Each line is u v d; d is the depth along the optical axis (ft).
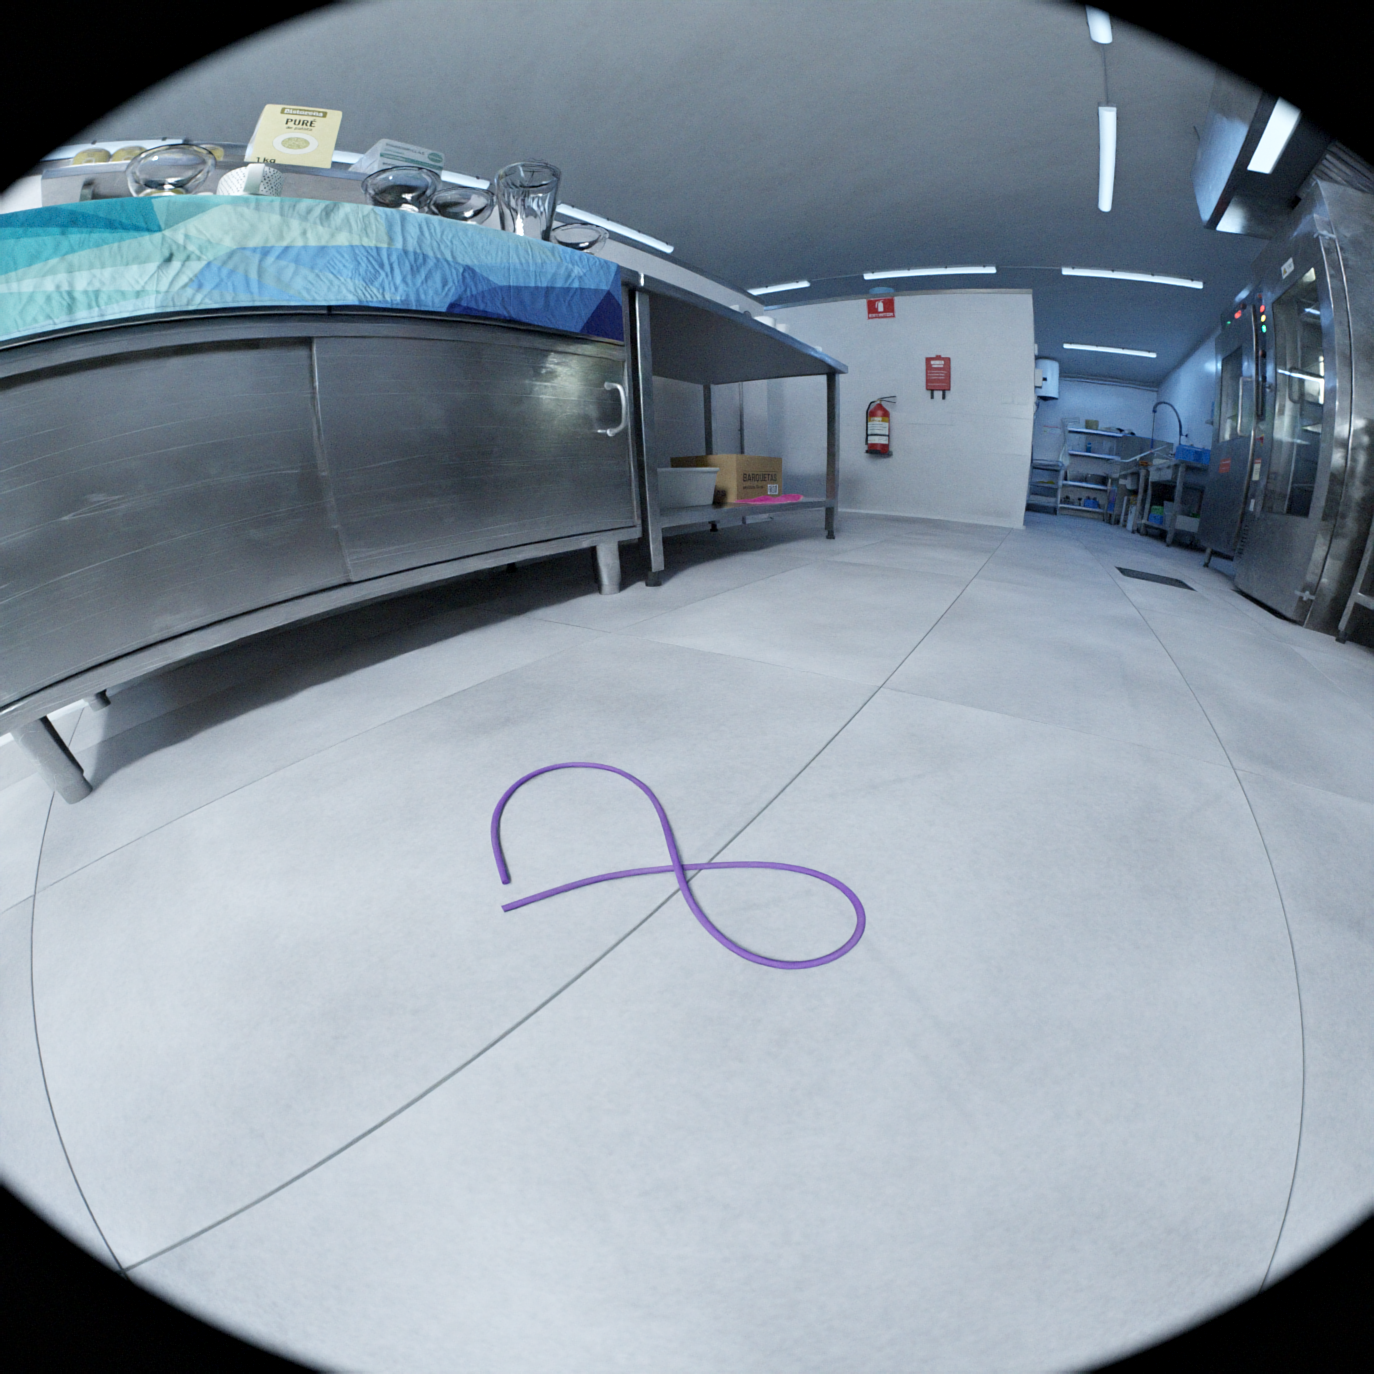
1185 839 0.998
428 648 2.641
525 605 3.430
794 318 9.512
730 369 5.133
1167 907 0.806
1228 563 7.983
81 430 0.775
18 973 0.388
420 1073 0.566
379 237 1.115
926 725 1.694
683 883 1.026
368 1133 0.425
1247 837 0.941
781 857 1.131
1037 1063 0.545
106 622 1.142
